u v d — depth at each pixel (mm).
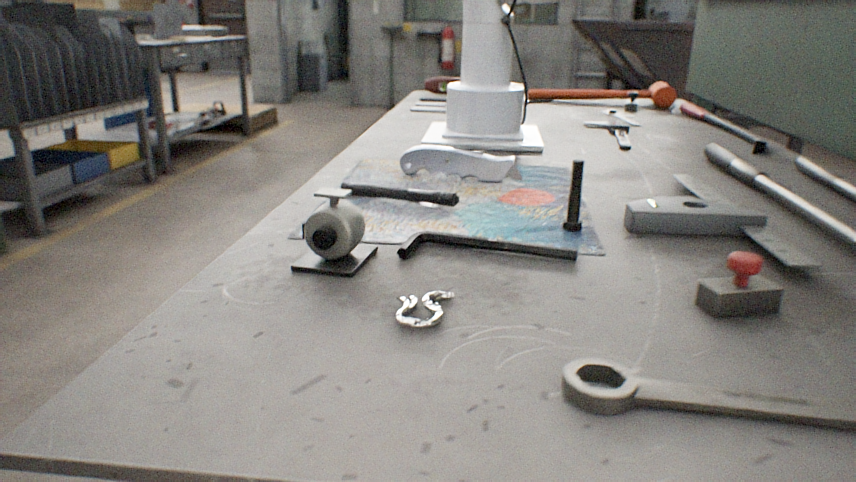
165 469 285
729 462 296
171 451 296
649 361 382
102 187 4084
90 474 290
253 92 7924
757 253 563
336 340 399
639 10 10370
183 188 4098
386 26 7429
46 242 3109
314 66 9029
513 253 551
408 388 349
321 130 6206
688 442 309
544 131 1141
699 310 450
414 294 467
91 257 2935
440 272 507
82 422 315
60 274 2742
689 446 306
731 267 441
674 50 2983
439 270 511
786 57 1062
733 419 328
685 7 9865
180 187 4119
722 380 363
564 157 933
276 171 4581
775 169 883
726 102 1329
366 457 294
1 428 1735
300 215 643
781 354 393
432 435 311
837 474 289
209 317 426
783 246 546
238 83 10076
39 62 3186
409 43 7522
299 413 326
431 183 770
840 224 584
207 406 330
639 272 515
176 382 351
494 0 956
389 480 280
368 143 1005
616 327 423
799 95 1008
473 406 334
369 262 525
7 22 3239
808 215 636
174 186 4140
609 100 1588
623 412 330
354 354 383
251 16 7626
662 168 876
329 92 9170
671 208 614
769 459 298
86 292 2573
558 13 7246
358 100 7809
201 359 374
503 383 356
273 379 355
